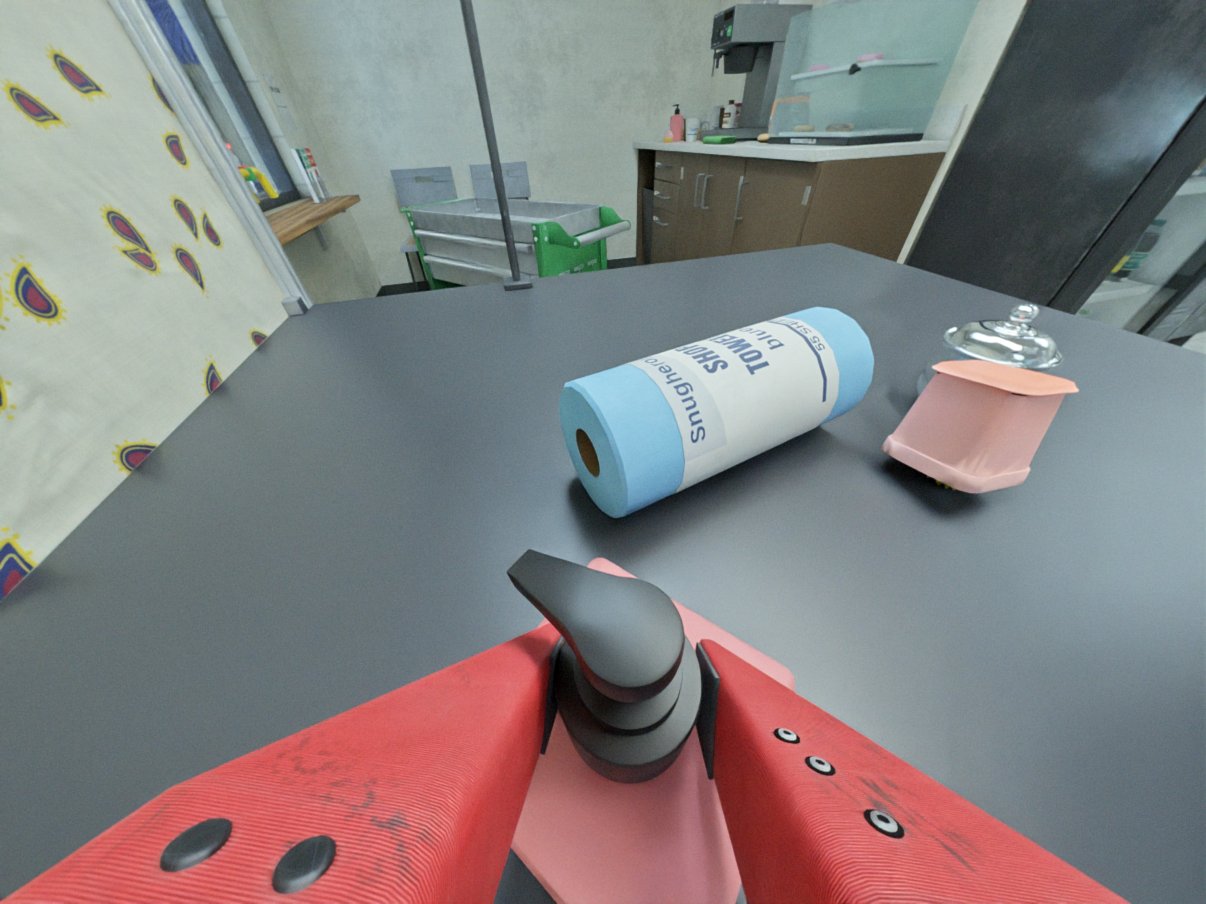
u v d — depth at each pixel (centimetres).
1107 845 16.6
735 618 24.8
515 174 265.9
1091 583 25.7
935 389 30.1
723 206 189.5
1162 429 37.4
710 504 32.3
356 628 25.2
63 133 38.9
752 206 168.8
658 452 25.1
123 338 40.6
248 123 183.3
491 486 34.9
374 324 66.8
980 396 27.5
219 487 36.3
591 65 247.1
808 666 22.4
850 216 147.5
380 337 62.3
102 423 36.9
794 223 147.4
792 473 34.7
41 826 18.4
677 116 236.2
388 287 298.4
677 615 6.9
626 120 270.3
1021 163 123.4
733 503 32.3
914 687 21.4
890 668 22.2
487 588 27.1
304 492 35.3
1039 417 27.1
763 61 189.1
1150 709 20.2
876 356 50.9
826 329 31.9
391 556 29.5
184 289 49.6
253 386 51.3
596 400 24.7
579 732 7.6
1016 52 119.4
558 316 66.3
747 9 170.5
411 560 29.1
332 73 220.6
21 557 29.4
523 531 30.9
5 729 21.6
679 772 9.1
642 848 8.2
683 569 27.7
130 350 41.0
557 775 9.2
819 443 37.8
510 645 8.4
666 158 236.6
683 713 7.8
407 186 255.2
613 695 6.3
